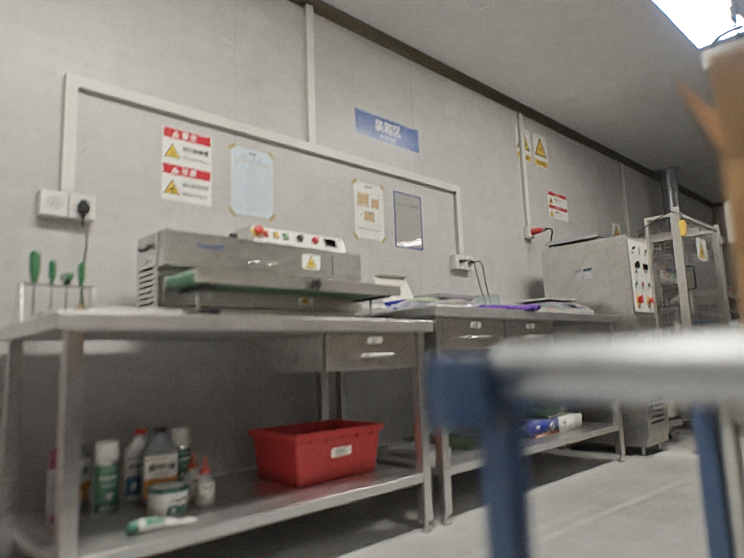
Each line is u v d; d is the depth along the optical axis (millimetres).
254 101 2541
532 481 2699
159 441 1720
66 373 1257
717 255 3927
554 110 4244
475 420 534
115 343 1997
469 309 2259
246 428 2307
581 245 3544
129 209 2092
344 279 2281
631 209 5391
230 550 1864
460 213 3460
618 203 5197
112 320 1314
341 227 2806
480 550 1779
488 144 3820
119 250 2048
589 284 3488
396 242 3064
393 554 1771
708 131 698
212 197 2335
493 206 3765
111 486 1603
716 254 3958
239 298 1940
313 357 1817
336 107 2887
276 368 1963
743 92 653
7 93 1864
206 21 2423
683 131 4751
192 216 2262
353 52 3026
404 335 2025
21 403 1780
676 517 2049
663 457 3170
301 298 2121
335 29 2954
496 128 3916
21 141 1874
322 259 2216
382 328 1912
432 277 3238
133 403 2013
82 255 1959
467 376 534
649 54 3483
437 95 3494
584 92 3965
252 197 2468
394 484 1899
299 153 2682
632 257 3365
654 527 1944
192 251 1843
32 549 1345
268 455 1967
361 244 2885
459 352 3320
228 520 1495
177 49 2311
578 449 3523
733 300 6707
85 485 1688
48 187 1913
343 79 2948
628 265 3323
